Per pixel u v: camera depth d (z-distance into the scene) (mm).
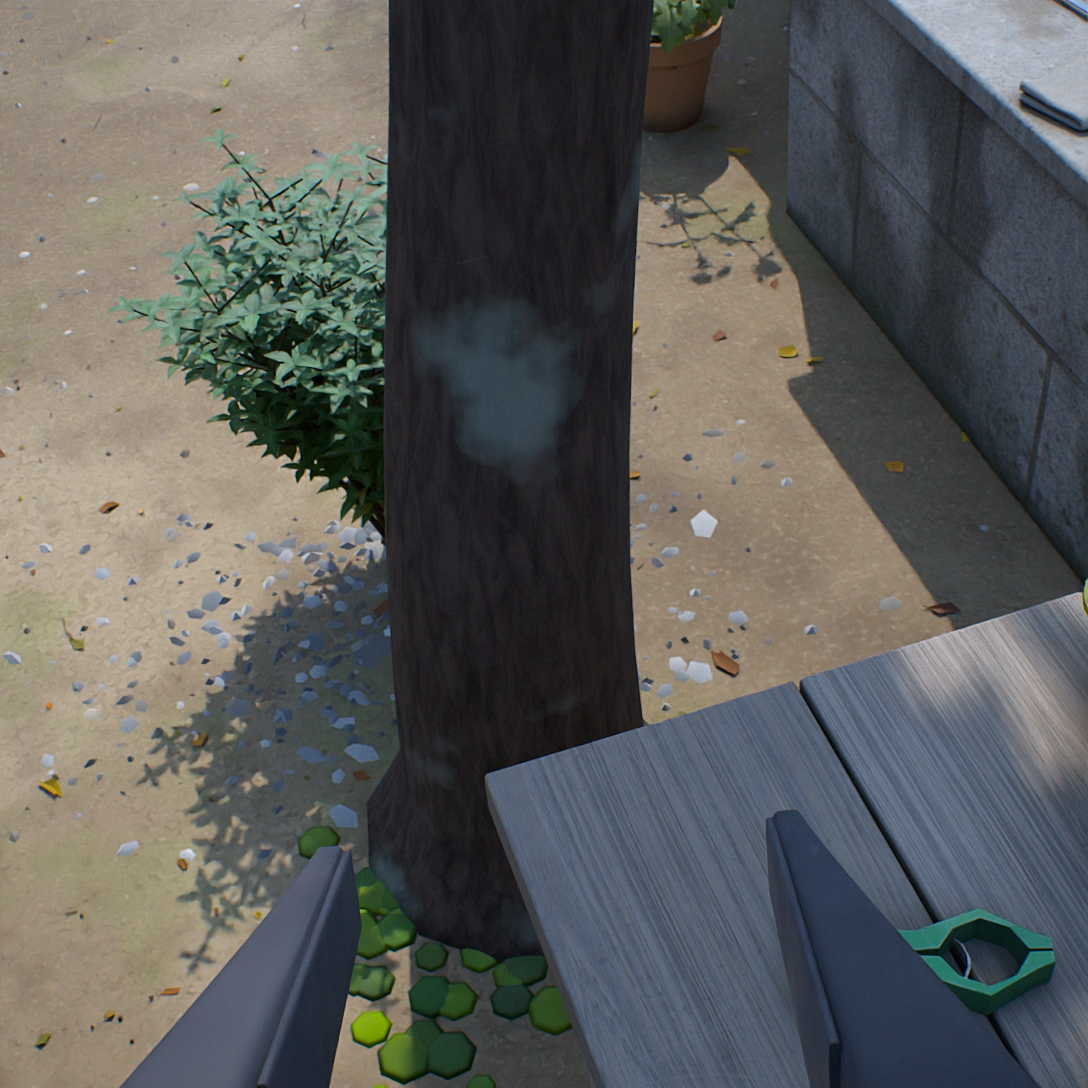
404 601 1182
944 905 706
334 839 1430
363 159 1395
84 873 1424
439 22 883
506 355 1013
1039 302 1516
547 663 1172
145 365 1939
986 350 1646
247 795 1474
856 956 182
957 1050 160
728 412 1801
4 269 2111
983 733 771
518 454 1060
